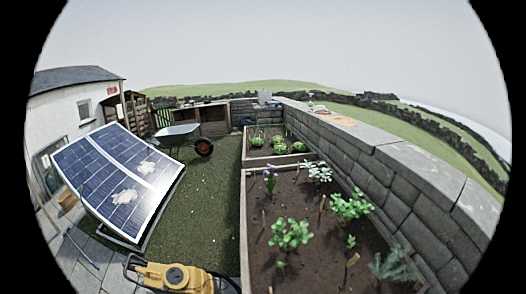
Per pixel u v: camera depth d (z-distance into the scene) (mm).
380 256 397
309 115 1557
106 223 531
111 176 876
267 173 867
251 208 818
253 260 500
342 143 1001
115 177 912
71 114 1268
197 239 964
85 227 499
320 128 1339
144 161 1399
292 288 364
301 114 1809
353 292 284
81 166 585
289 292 348
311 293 330
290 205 837
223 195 1543
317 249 529
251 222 715
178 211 1242
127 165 1147
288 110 2427
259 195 937
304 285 368
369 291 260
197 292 385
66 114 1062
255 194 944
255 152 1575
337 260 450
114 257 472
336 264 435
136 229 730
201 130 3543
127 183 994
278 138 1700
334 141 1109
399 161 492
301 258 497
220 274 677
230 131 3941
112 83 2963
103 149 972
